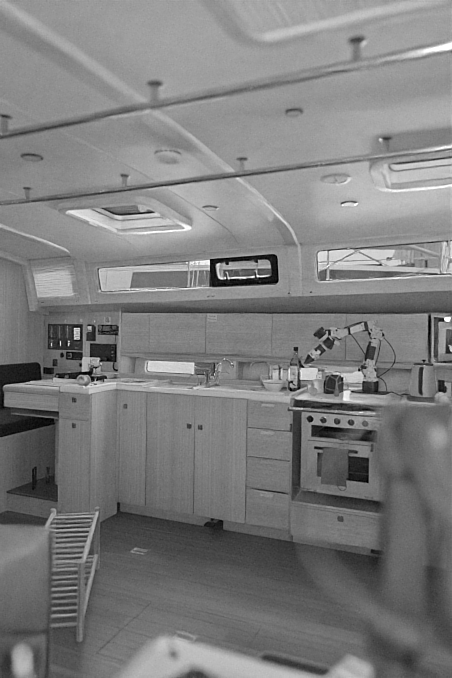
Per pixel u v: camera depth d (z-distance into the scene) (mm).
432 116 1738
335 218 2971
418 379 2937
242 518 3270
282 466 3170
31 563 1471
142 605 2448
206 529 3381
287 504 3158
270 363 3962
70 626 2268
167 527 3404
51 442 4079
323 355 3575
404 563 693
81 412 3376
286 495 3160
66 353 4556
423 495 554
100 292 4179
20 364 4344
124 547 3086
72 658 2050
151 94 1495
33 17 1156
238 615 2376
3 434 3593
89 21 1177
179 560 2926
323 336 3224
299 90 1551
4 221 3301
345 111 1700
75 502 3395
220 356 3858
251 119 1762
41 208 2968
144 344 4121
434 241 2996
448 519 481
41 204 2884
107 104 1634
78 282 4211
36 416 3580
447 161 2314
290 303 3603
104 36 1242
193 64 1390
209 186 2510
